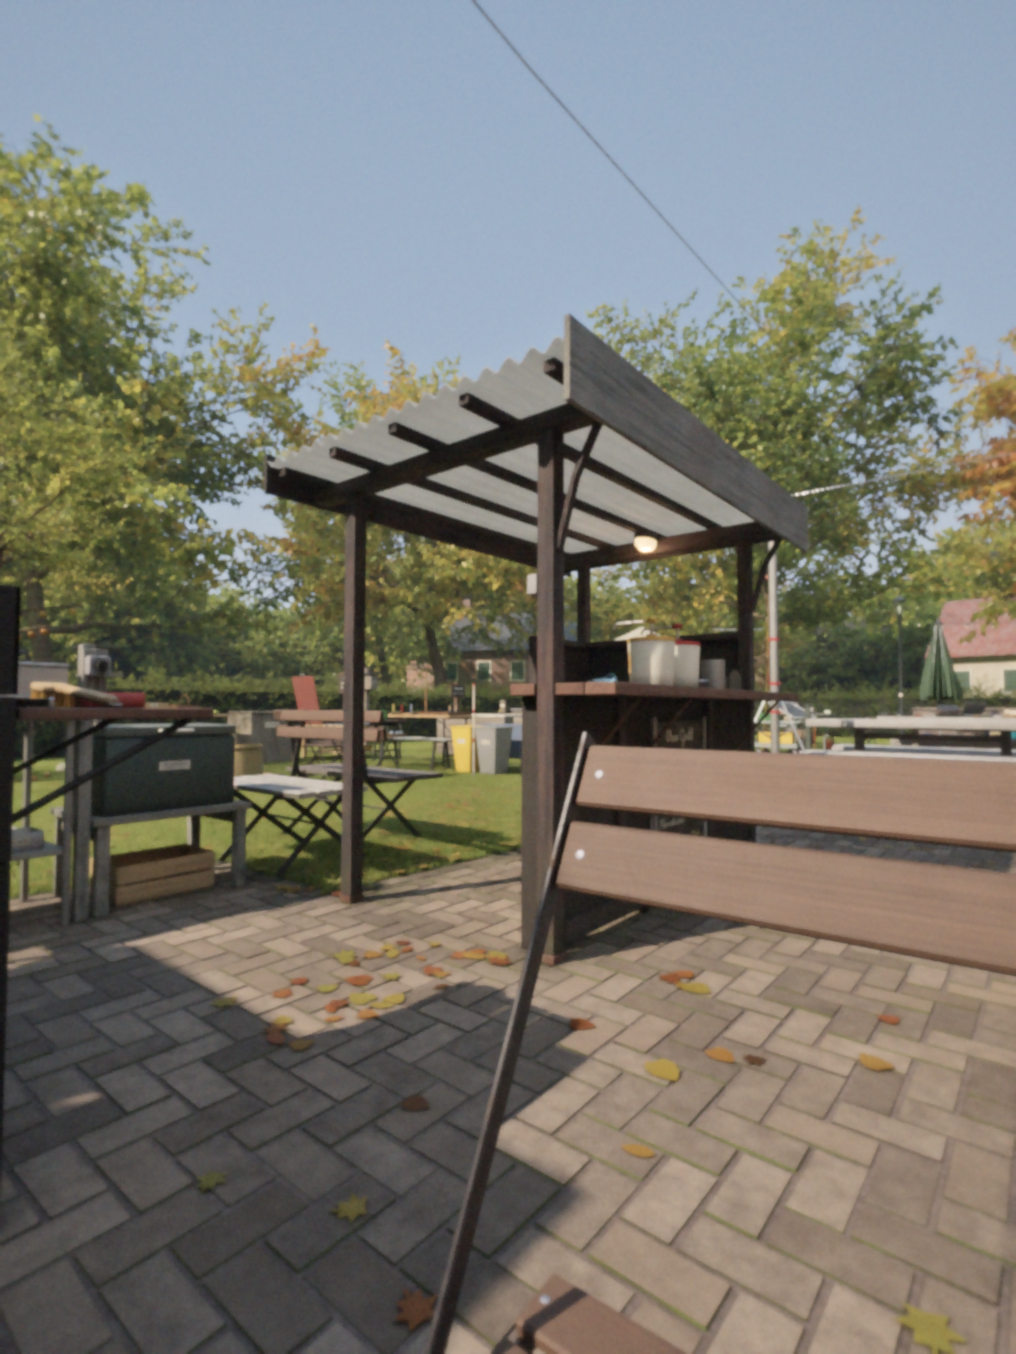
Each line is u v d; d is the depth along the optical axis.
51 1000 1.969
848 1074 1.578
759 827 4.875
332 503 3.183
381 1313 0.954
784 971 2.208
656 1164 1.269
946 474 26.589
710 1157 1.284
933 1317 0.944
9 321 16.740
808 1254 1.058
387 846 3.972
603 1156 1.288
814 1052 1.678
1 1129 1.109
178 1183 1.210
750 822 0.466
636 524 3.964
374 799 6.050
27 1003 1.948
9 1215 1.133
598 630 41.061
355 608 2.995
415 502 3.554
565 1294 0.470
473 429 2.613
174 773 3.033
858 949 2.407
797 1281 1.007
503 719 11.252
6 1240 1.082
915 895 0.391
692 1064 1.625
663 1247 1.069
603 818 2.531
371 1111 1.427
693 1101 1.467
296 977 2.136
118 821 2.792
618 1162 1.271
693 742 3.145
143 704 1.604
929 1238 1.090
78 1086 1.522
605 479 3.205
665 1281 1.005
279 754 10.425
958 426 26.202
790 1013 1.903
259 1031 1.781
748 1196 1.183
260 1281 1.005
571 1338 0.438
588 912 2.407
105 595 39.880
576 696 2.410
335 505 3.215
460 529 4.018
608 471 2.991
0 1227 1.107
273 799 3.941
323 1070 1.588
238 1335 0.922
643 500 3.530
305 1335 0.918
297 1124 1.382
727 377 24.309
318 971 2.195
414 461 2.746
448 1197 1.178
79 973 2.162
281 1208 1.153
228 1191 1.193
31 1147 1.310
